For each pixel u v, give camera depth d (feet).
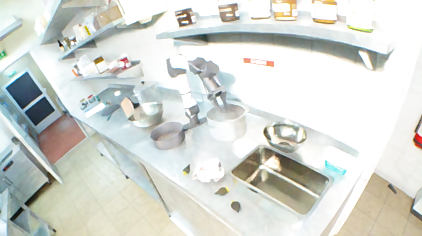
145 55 4.741
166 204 5.761
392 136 3.841
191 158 3.498
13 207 9.914
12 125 7.140
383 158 4.565
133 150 4.218
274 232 2.373
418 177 3.710
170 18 3.055
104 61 6.002
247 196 2.626
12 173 8.873
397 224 4.162
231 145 3.387
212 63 2.259
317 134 2.807
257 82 3.055
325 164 2.551
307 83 2.334
